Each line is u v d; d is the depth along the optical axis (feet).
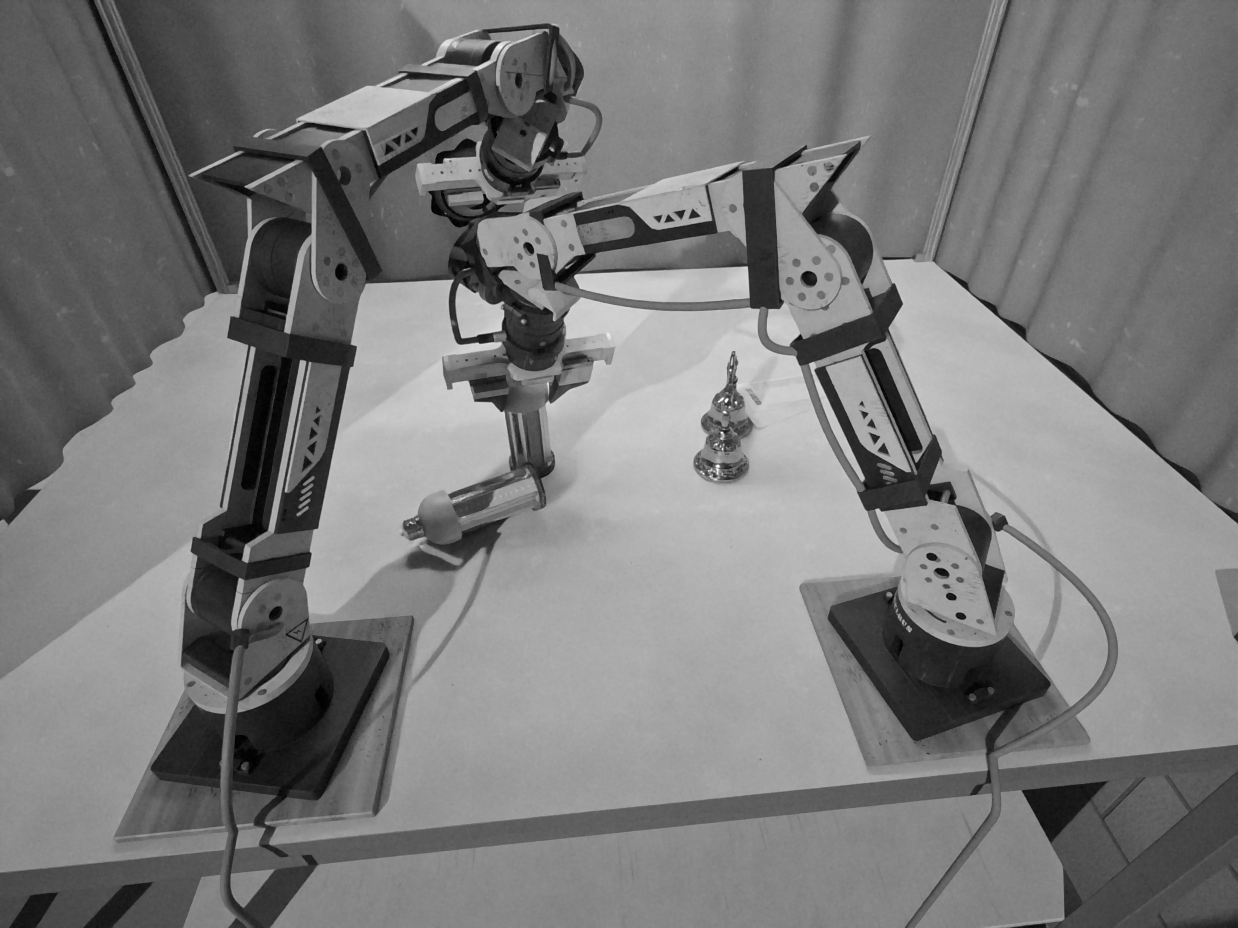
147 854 1.668
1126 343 3.064
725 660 2.099
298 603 1.723
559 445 2.982
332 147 1.429
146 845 1.684
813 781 1.799
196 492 2.747
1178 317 2.799
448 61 1.862
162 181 3.826
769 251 1.493
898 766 1.830
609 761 1.846
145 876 1.802
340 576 2.384
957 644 1.810
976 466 2.846
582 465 2.869
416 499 2.705
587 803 1.758
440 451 2.953
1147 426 3.019
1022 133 3.659
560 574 2.384
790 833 3.770
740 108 3.947
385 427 3.099
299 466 1.598
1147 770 2.005
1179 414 2.804
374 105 1.597
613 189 4.204
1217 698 1.985
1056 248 3.529
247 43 3.537
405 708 1.977
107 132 3.415
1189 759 1.905
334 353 1.585
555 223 1.795
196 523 2.603
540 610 2.258
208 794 1.754
